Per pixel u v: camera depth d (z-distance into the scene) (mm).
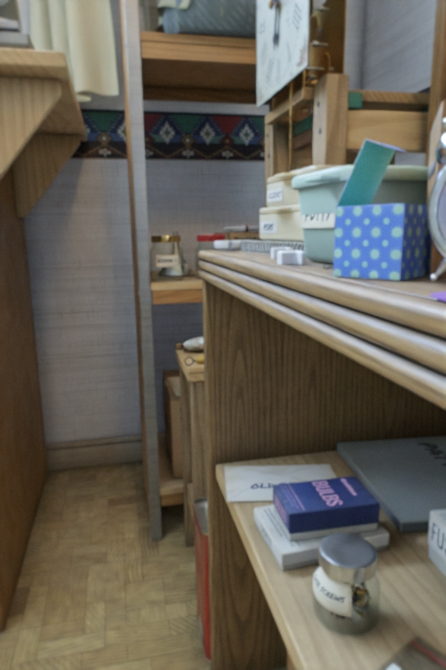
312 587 460
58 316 1406
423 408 762
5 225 1094
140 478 1430
